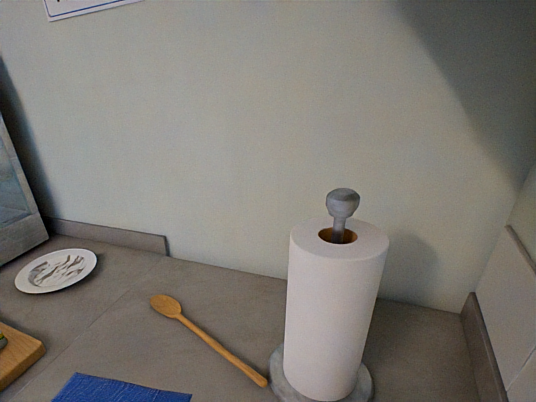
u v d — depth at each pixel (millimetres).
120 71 628
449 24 395
